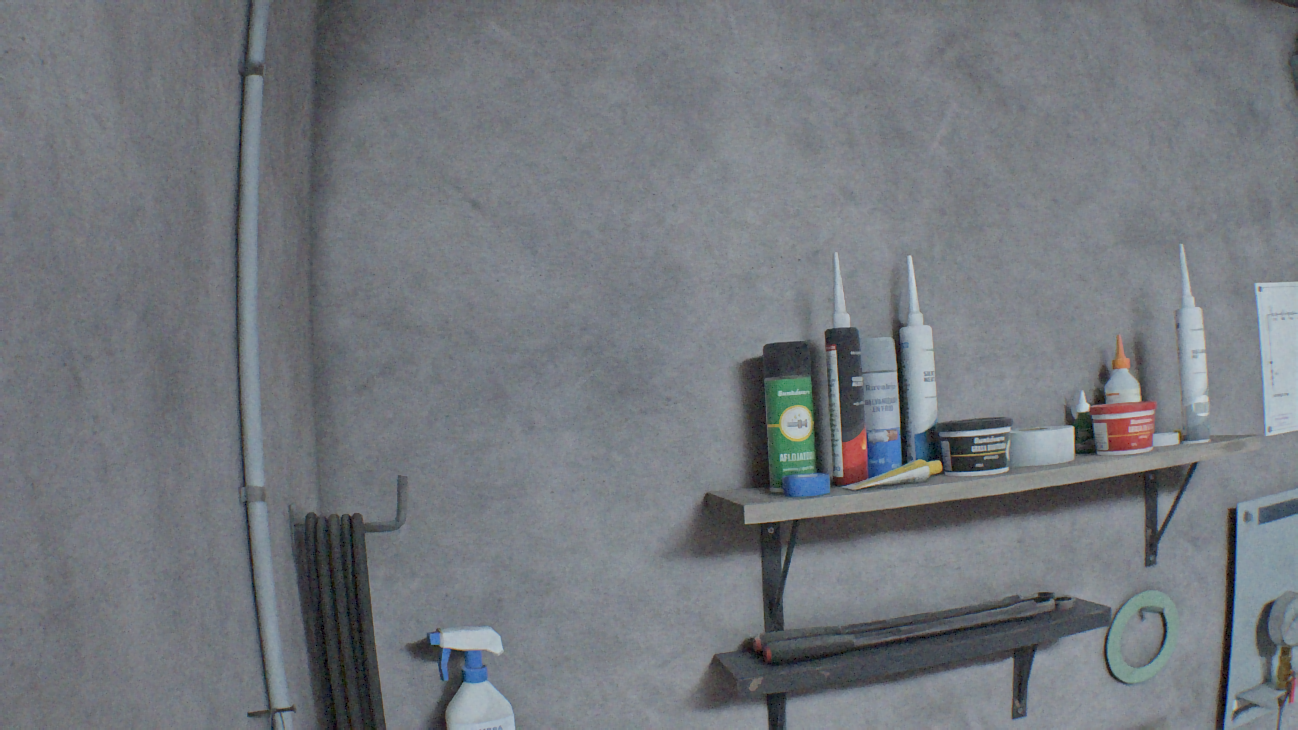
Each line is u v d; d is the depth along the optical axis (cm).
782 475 121.1
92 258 48.9
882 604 131.6
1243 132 152.2
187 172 68.0
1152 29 150.4
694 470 129.1
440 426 124.3
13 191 38.2
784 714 124.5
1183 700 139.1
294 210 112.1
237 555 76.9
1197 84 151.1
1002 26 144.3
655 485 128.1
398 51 128.1
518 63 130.7
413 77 128.1
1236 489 144.4
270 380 96.0
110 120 51.2
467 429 124.9
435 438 124.1
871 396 125.7
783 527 130.3
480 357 126.1
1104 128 145.8
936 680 131.9
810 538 130.8
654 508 127.8
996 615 123.3
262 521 81.2
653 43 134.1
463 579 122.8
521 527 124.7
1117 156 145.7
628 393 128.7
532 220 128.9
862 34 139.7
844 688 129.5
